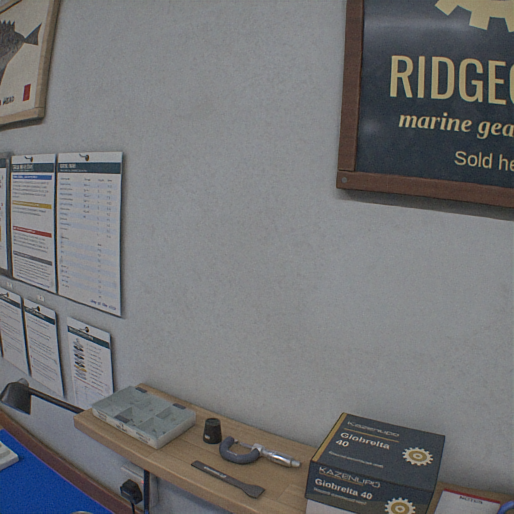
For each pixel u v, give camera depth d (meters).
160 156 0.723
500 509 0.394
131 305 0.808
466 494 0.504
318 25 0.557
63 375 0.973
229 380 0.717
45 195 0.889
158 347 0.788
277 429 0.685
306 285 0.624
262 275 0.658
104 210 0.794
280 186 0.623
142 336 0.805
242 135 0.641
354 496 0.447
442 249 0.525
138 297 0.795
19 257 0.981
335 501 0.459
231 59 0.631
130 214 0.776
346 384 0.615
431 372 0.551
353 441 0.508
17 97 0.916
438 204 0.520
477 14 0.440
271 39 0.595
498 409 0.509
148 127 0.729
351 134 0.540
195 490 0.542
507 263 0.486
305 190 0.605
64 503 0.940
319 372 0.633
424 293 0.544
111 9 0.744
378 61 0.514
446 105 0.483
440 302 0.535
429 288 0.539
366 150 0.542
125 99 0.749
